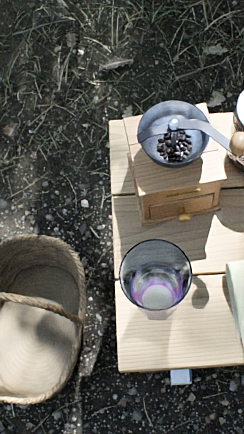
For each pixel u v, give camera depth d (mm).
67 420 1292
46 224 1460
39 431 1287
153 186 777
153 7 1452
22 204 1479
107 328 1361
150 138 789
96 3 1471
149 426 1278
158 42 1493
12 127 1517
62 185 1483
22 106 1519
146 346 816
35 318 1363
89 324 1367
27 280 1396
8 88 1517
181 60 1498
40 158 1510
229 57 1493
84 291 1234
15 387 1309
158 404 1294
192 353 809
